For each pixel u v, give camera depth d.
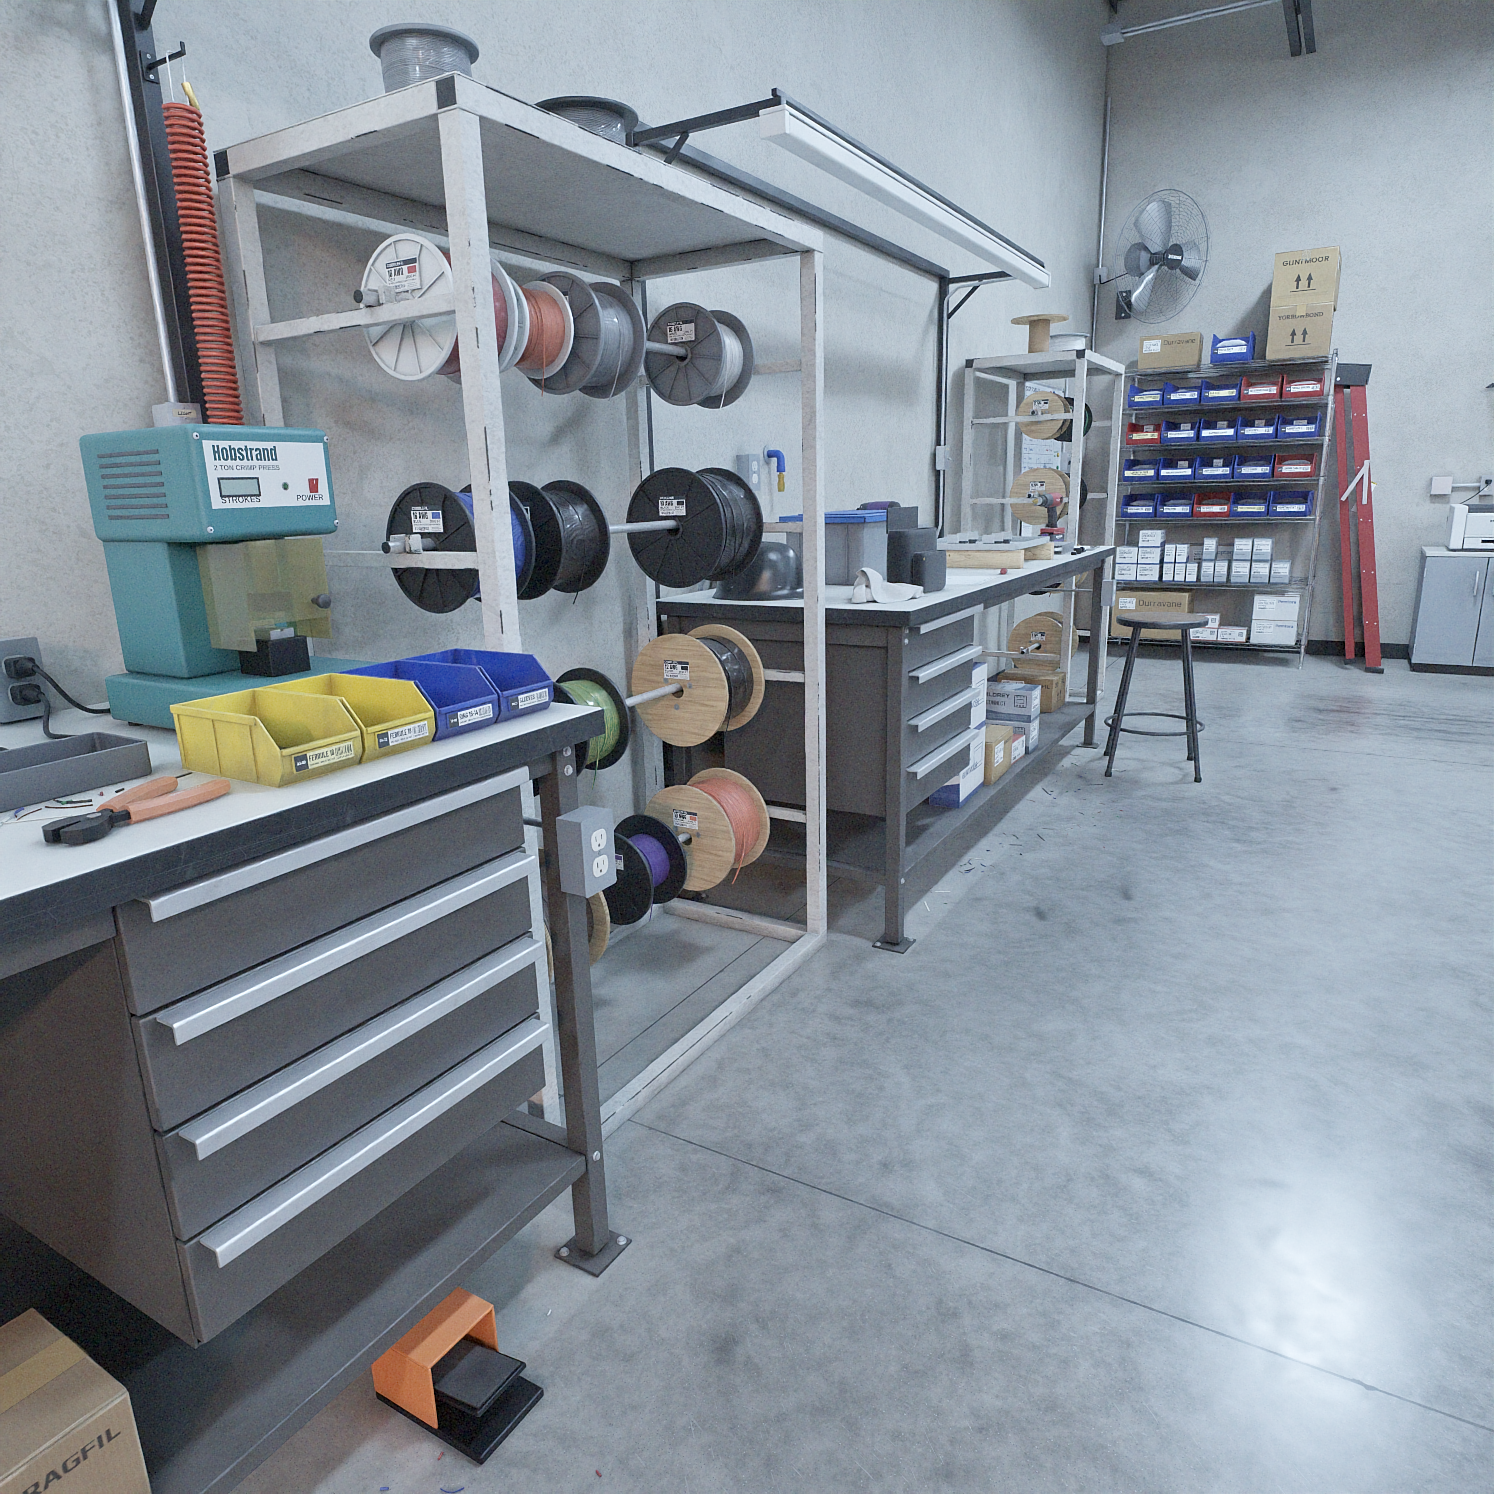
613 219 2.101
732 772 2.539
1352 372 5.865
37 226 1.465
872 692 2.579
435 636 2.201
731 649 2.405
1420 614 5.960
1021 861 3.250
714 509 2.201
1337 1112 1.930
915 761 2.643
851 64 3.558
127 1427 0.996
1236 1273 1.548
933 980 2.492
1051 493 4.336
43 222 1.471
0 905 0.792
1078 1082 2.053
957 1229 1.659
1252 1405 1.327
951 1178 1.781
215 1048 1.004
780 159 3.217
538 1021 1.413
